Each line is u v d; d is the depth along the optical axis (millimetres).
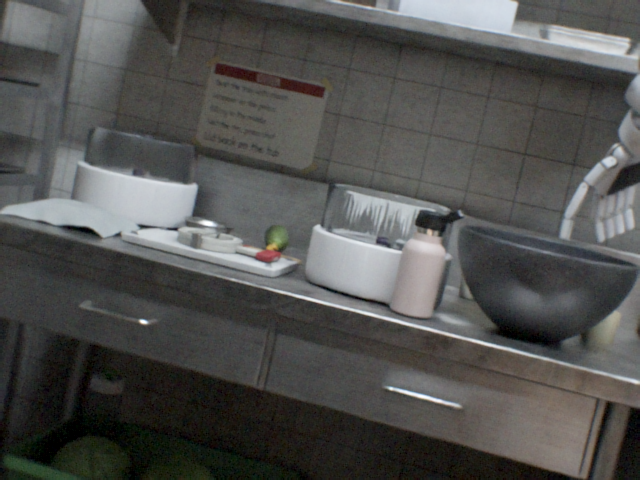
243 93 2281
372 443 2259
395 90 2205
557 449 1588
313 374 1670
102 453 2011
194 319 1711
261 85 2270
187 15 2301
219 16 2285
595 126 2115
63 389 2421
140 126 2341
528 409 1595
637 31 2087
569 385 1567
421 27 1887
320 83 2240
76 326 1761
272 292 1666
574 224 2136
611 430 1583
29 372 2439
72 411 2351
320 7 1927
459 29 1871
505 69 2150
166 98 2323
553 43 1835
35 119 2399
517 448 1602
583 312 1640
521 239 1887
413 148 2203
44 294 1771
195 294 1710
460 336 1603
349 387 1658
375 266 1728
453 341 1603
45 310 1772
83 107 2370
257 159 2283
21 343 2439
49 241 1750
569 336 1701
